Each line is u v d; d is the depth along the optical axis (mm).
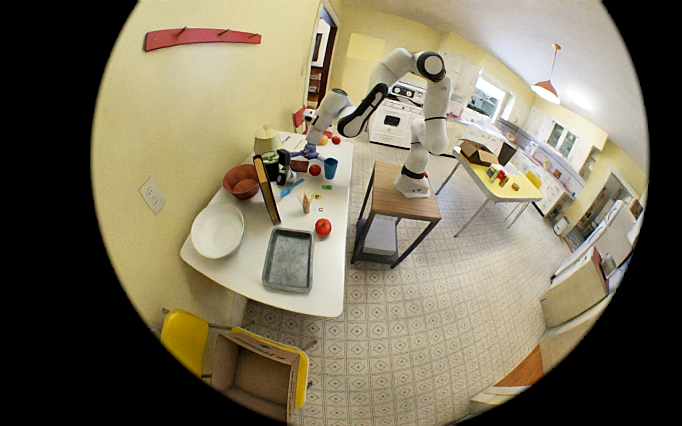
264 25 542
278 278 335
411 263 1202
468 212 1922
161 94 149
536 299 618
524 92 2646
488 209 2049
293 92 1319
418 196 823
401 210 724
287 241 453
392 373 339
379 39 2469
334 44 2336
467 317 712
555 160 2187
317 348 461
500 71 2443
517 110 2929
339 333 600
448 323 692
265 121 937
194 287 213
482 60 2362
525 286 840
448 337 576
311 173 743
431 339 582
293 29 871
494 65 2386
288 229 463
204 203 418
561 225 1503
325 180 770
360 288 943
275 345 251
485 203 1254
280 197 604
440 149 615
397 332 652
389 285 999
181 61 183
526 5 452
